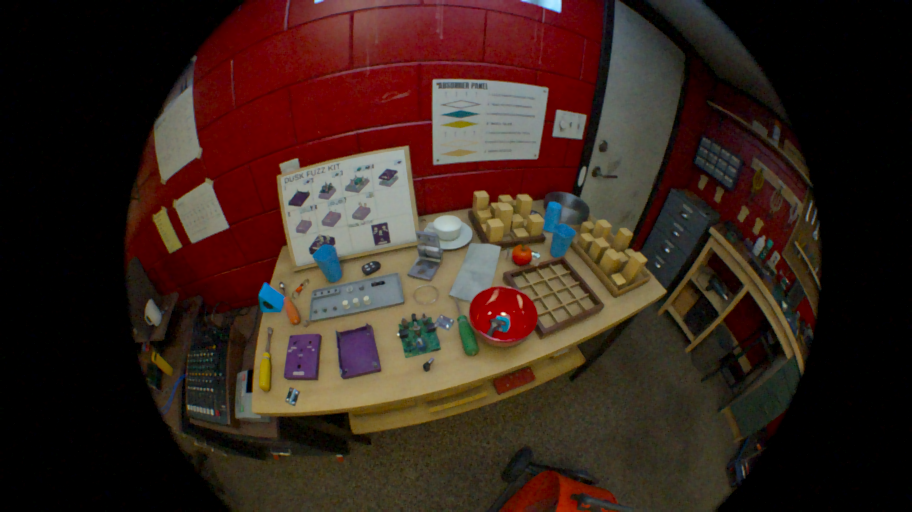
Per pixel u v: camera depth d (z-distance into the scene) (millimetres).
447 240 797
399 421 881
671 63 667
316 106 513
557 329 553
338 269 636
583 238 772
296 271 666
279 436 422
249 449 578
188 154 328
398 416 898
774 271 679
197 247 543
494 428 1077
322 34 360
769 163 593
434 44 510
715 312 1119
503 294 580
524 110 752
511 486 795
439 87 616
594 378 1280
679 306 1464
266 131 481
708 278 1278
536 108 758
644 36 555
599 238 731
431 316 591
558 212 823
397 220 743
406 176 718
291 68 390
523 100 723
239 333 581
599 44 595
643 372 1275
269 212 655
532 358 518
